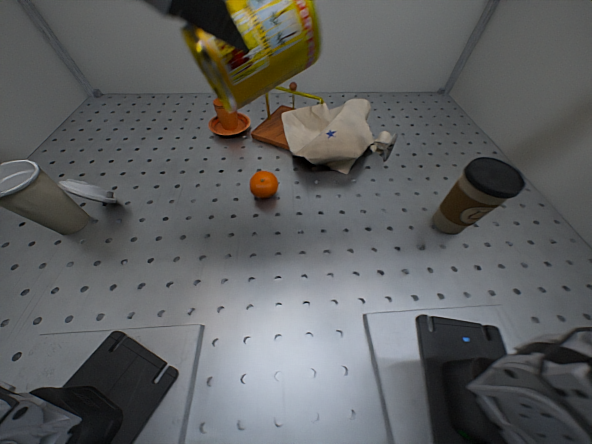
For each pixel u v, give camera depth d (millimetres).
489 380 243
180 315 371
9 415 169
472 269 433
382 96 834
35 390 237
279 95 818
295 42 194
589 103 461
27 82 593
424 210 527
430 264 437
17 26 576
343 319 374
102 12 620
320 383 322
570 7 485
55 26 638
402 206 522
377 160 617
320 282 410
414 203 528
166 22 646
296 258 437
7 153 545
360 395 315
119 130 668
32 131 600
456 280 419
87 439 227
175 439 272
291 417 300
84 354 321
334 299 393
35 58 615
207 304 382
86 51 689
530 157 577
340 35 698
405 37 713
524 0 576
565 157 505
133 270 414
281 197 529
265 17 178
